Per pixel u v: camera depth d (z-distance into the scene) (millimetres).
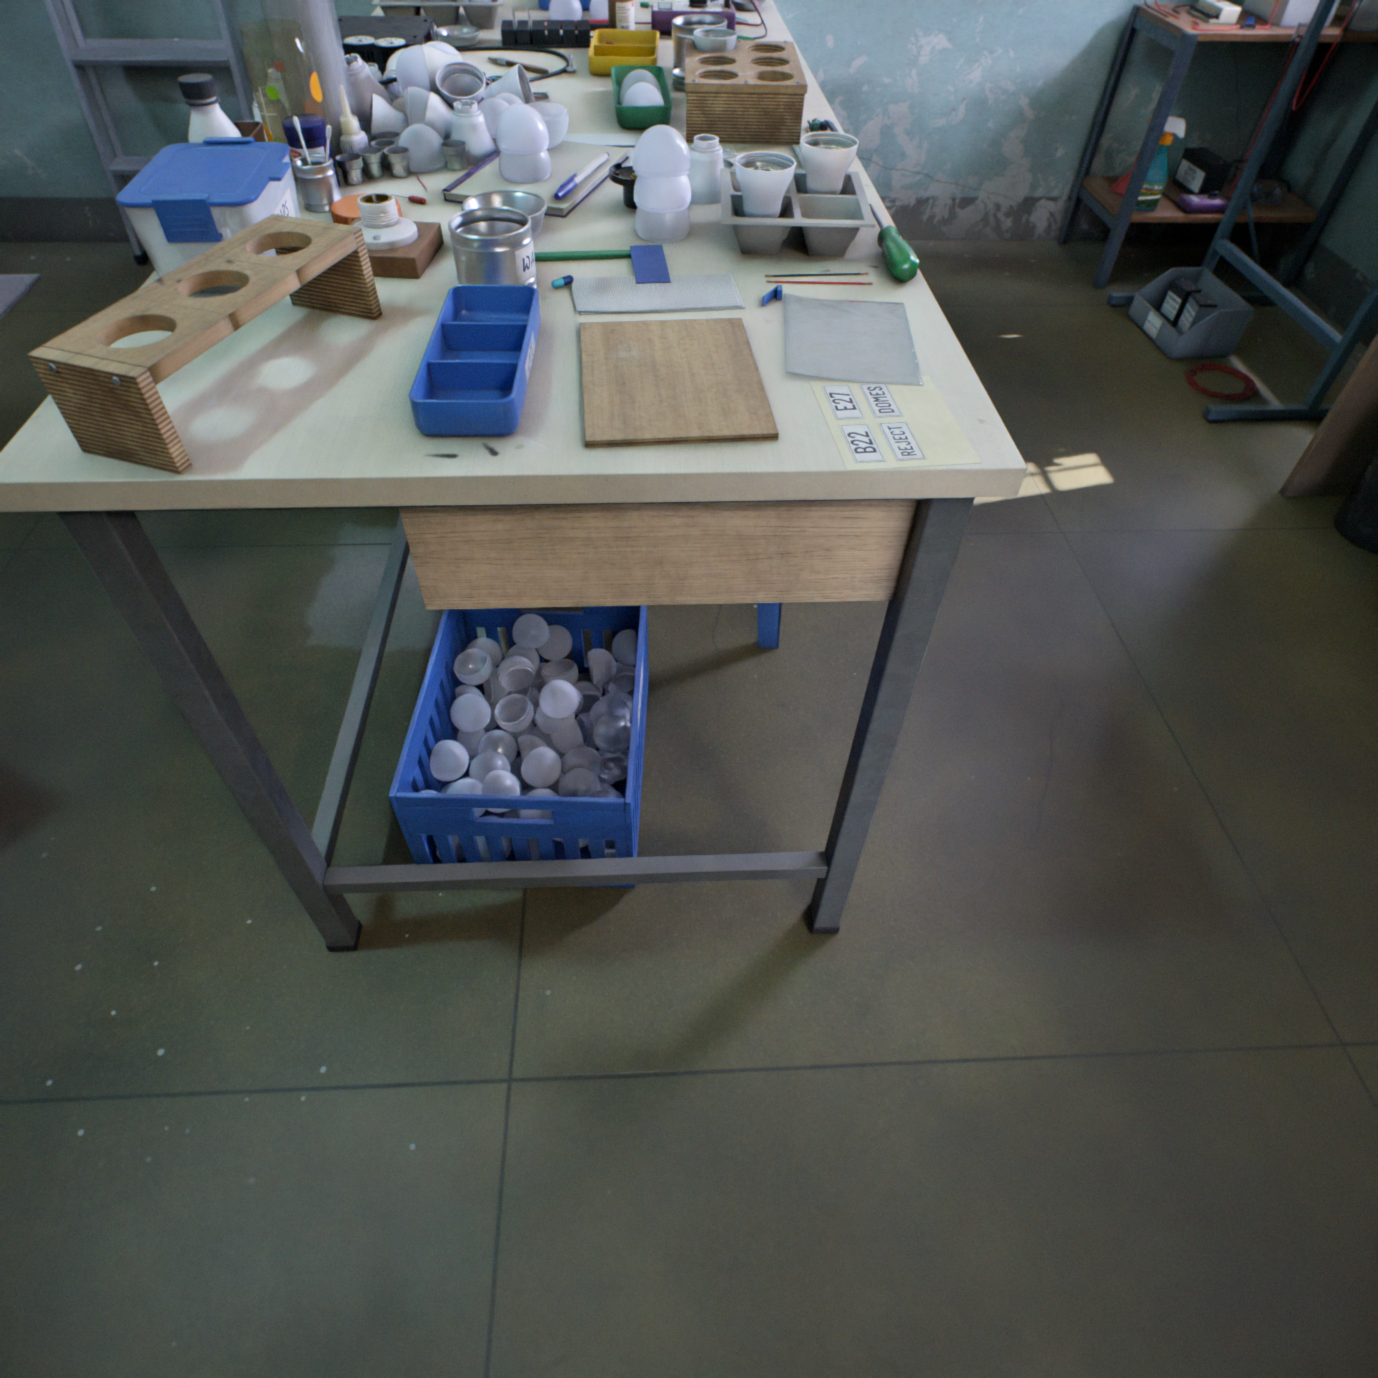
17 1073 1060
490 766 1217
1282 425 2104
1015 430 2070
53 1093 1046
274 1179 988
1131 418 2115
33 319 2370
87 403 574
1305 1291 932
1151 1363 888
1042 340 2379
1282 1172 1008
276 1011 1116
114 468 600
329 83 975
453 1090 1055
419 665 1527
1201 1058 1094
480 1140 1018
